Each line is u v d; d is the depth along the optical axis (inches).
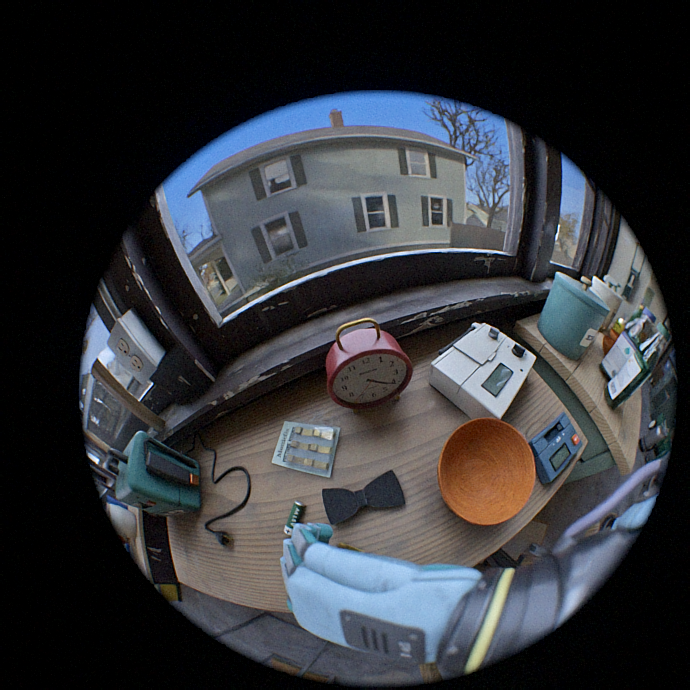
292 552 3.07
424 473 7.97
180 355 6.77
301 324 11.71
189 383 8.41
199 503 6.57
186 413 8.35
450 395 9.65
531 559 6.41
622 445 4.35
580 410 9.98
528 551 15.96
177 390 8.00
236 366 10.21
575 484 23.76
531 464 5.41
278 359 9.67
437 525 6.34
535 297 13.49
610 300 8.80
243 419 11.22
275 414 11.14
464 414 9.50
